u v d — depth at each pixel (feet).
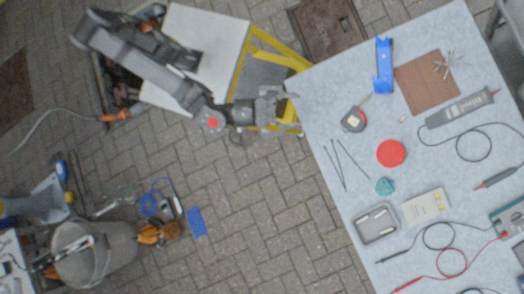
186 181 5.981
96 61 6.298
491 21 3.891
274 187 5.969
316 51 6.181
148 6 6.431
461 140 3.408
